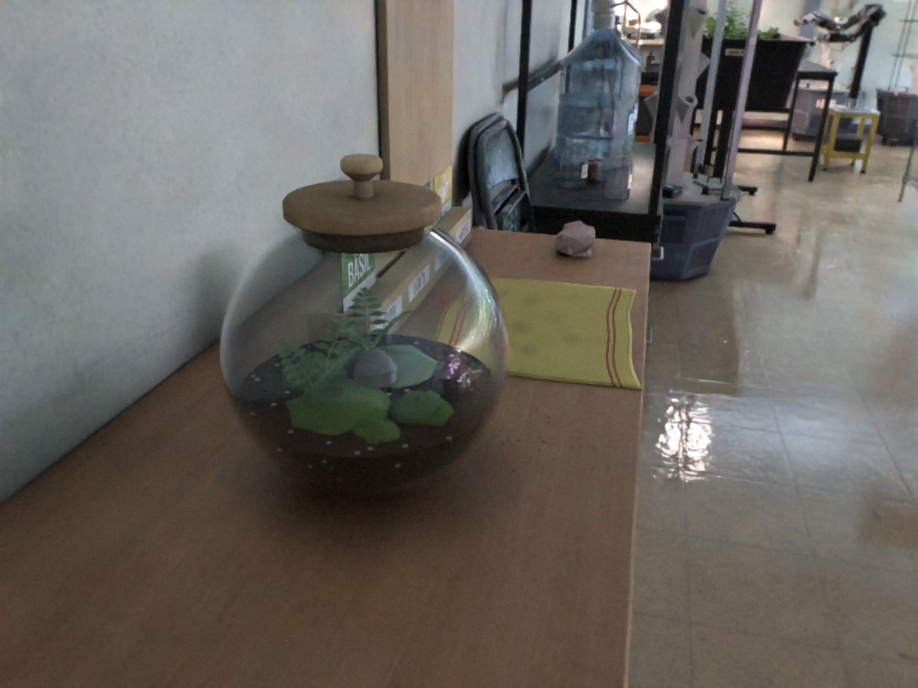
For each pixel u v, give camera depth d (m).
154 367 0.667
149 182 0.630
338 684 0.382
